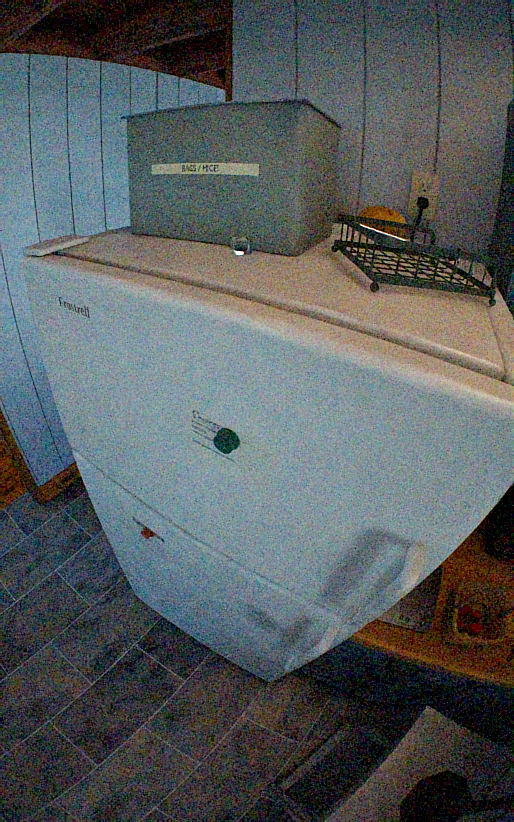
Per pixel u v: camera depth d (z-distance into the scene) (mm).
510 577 603
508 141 476
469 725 520
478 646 463
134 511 704
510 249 456
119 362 466
